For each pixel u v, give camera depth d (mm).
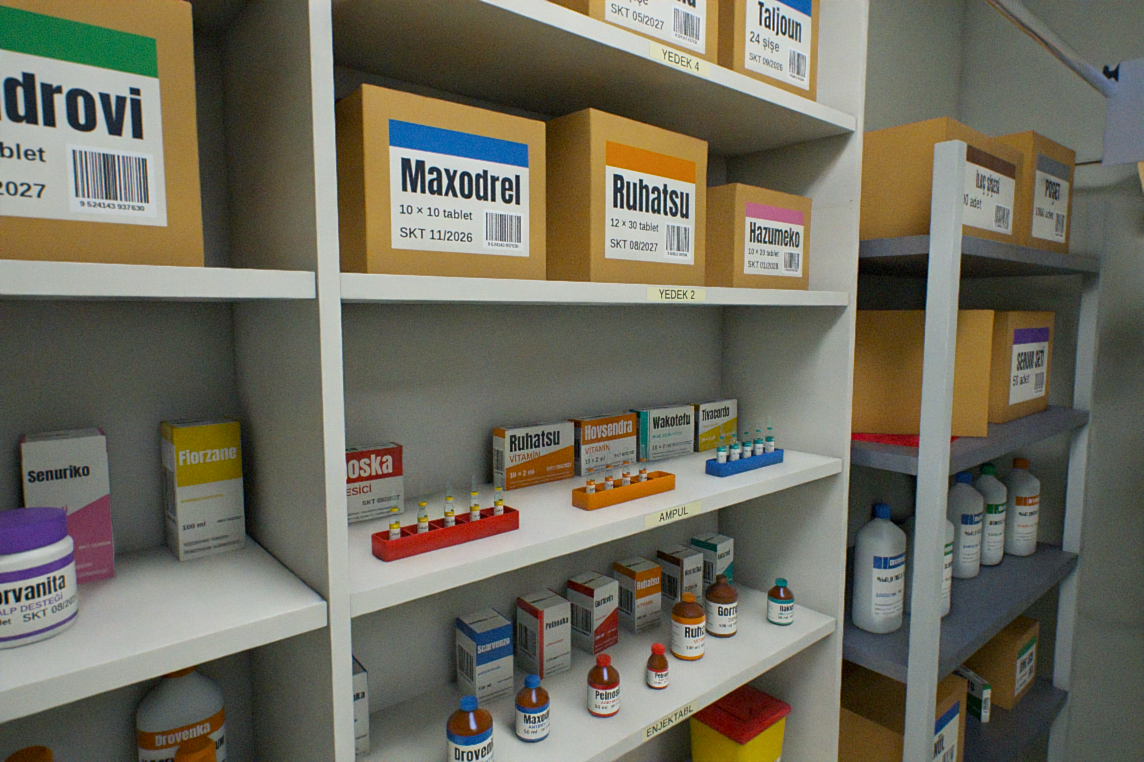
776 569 1268
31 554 507
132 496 707
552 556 750
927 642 1124
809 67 1062
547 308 1043
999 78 1940
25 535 504
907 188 1182
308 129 554
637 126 836
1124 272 1755
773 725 1196
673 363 1242
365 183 631
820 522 1194
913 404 1310
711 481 1002
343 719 600
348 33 716
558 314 1058
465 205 695
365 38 730
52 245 477
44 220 472
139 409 705
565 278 831
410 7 655
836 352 1152
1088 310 1651
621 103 956
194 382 736
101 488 627
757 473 1052
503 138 718
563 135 816
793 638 1109
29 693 457
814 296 1060
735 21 948
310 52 541
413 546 692
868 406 1326
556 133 824
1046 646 1940
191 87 522
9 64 454
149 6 500
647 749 1275
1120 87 1300
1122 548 1794
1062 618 1732
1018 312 1470
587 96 925
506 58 787
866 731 1280
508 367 1004
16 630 502
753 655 1054
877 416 1325
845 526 1172
